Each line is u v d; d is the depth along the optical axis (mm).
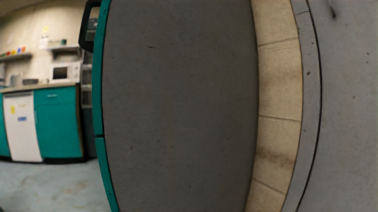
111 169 261
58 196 736
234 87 389
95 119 246
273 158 397
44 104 1114
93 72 237
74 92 1268
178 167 330
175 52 305
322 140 263
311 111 287
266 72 413
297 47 307
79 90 1452
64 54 1595
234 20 377
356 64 166
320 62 264
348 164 186
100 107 249
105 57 242
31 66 1322
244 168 442
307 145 294
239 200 455
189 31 315
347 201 159
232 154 407
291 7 290
